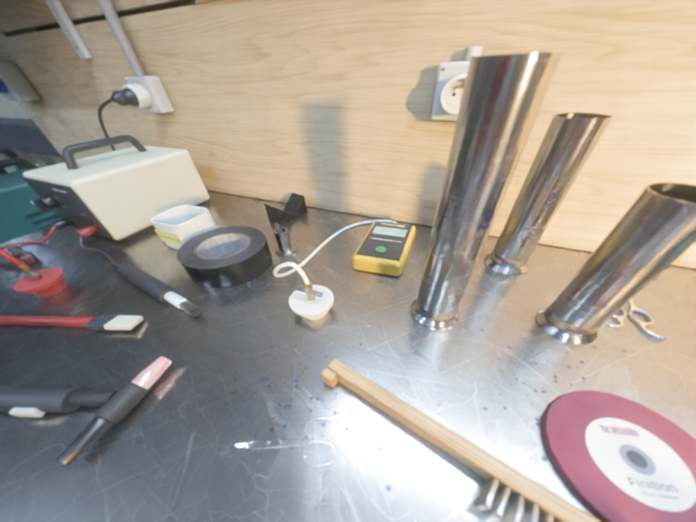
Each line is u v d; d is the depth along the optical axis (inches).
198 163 27.89
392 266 16.16
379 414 10.29
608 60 12.17
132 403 10.47
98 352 13.13
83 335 14.03
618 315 13.69
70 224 21.89
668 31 11.02
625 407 9.81
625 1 10.95
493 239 19.88
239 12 16.93
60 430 10.28
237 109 21.69
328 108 18.70
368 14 14.47
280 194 26.12
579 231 17.48
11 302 16.35
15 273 18.80
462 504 8.12
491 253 17.25
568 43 12.32
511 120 6.85
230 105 21.71
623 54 11.89
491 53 13.56
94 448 9.74
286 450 9.45
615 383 10.89
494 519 7.82
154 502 8.44
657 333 12.73
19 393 10.53
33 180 19.33
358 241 20.40
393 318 14.12
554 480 8.49
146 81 21.96
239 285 16.79
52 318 14.35
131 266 17.42
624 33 11.50
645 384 10.81
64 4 21.65
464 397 10.68
